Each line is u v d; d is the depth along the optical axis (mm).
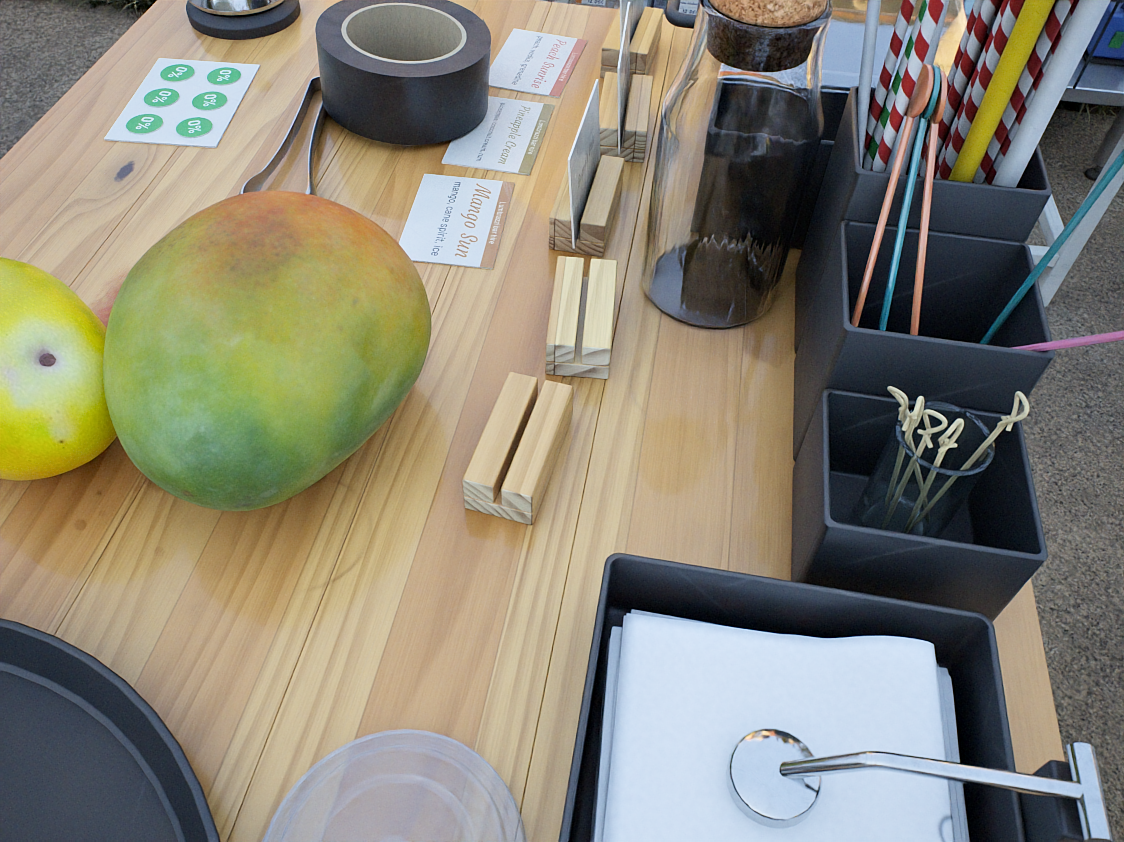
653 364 487
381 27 631
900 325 458
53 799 333
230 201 391
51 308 384
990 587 365
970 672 353
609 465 443
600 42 706
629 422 461
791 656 350
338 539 412
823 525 356
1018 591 365
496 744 355
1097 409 1491
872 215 416
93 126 615
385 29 633
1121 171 1398
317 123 607
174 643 378
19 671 363
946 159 426
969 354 371
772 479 440
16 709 353
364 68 564
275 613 388
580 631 386
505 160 601
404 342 399
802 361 462
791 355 494
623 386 477
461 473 438
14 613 385
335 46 578
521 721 361
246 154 599
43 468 387
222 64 668
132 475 432
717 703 336
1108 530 1339
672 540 416
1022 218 404
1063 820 277
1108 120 2044
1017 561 348
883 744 320
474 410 463
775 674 345
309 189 554
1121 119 1795
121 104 632
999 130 407
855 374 391
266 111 632
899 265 430
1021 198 397
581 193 531
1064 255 1527
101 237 542
